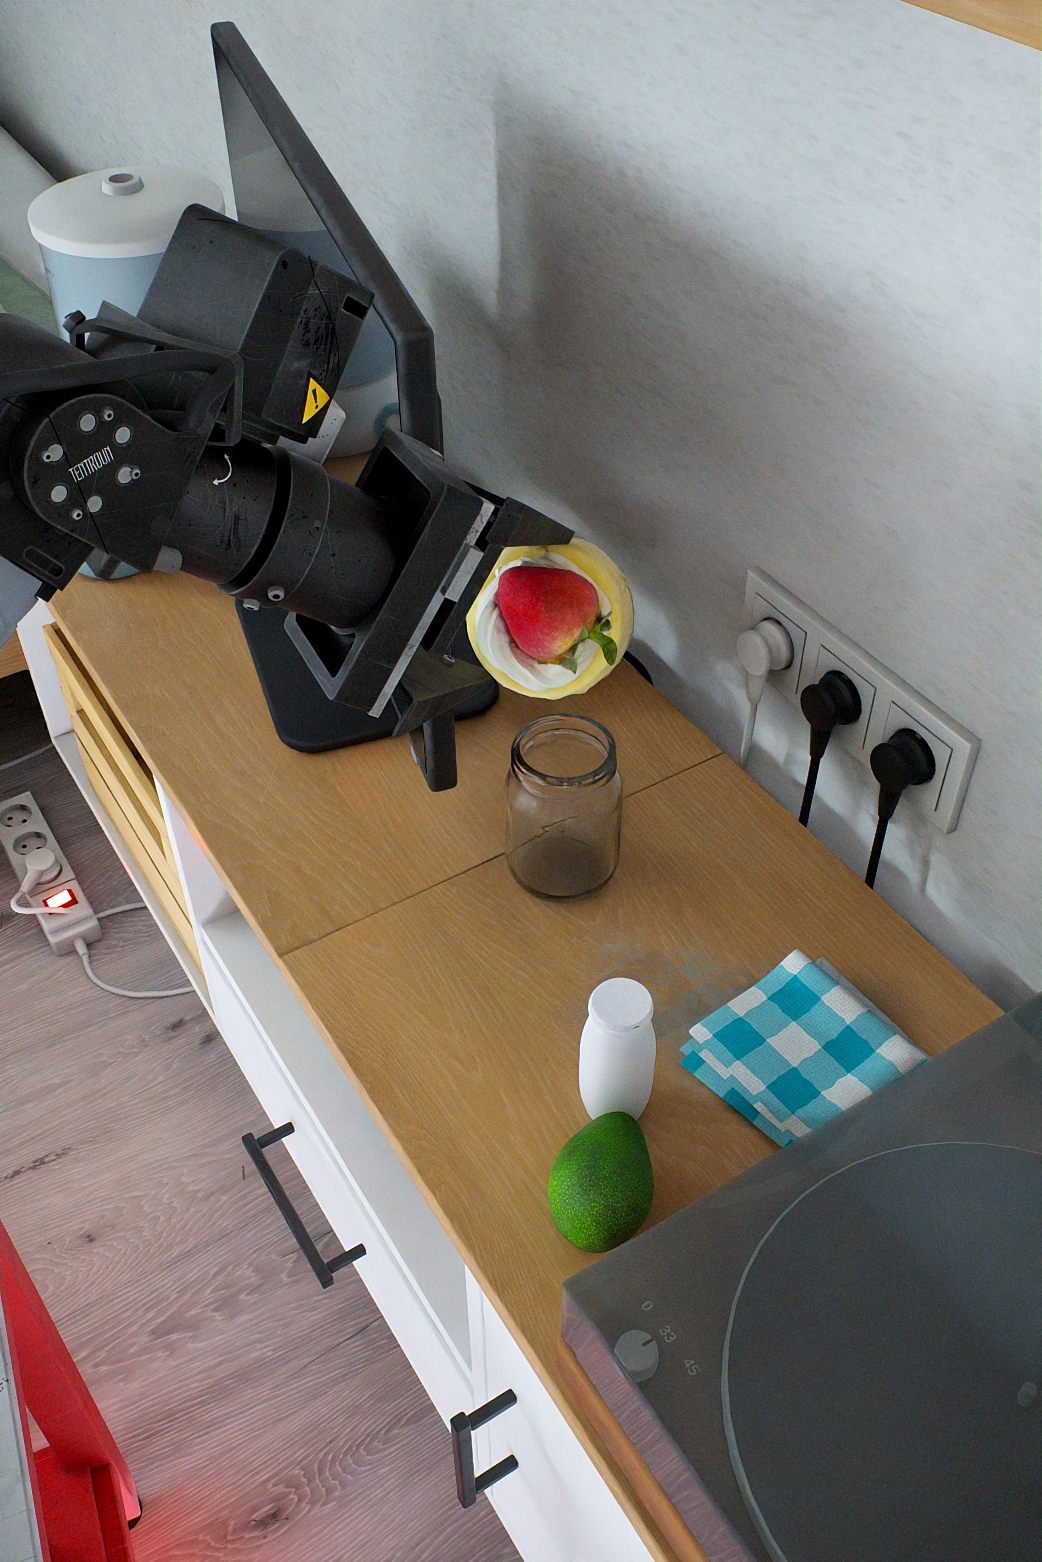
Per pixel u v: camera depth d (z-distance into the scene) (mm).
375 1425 1235
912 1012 911
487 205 1161
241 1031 1241
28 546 461
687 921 967
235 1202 1389
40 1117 1460
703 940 955
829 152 812
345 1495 1193
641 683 1149
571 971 937
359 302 513
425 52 1154
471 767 1078
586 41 967
